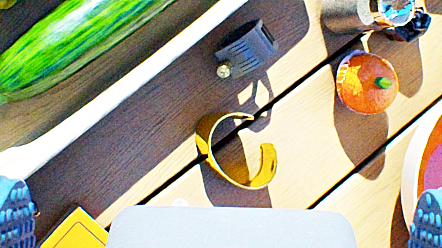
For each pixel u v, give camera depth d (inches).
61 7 20.41
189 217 4.11
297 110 25.02
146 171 22.83
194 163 23.87
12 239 6.60
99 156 22.23
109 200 22.36
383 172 26.45
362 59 24.76
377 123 26.36
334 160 25.62
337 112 25.68
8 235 6.53
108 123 22.35
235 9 22.18
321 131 25.41
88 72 21.82
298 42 25.05
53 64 19.95
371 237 26.23
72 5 20.33
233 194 24.04
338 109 25.69
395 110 26.67
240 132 24.23
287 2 24.87
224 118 23.91
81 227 21.54
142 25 21.21
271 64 24.62
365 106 24.60
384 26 23.17
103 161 22.28
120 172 22.50
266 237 3.98
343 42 25.78
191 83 23.44
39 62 19.83
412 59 26.98
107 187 22.34
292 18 24.95
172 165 23.18
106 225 22.34
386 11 22.56
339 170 25.70
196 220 4.09
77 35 20.06
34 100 21.20
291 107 24.93
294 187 24.97
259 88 24.43
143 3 20.73
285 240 3.96
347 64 24.88
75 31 20.06
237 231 4.01
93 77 21.88
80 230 21.53
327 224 4.11
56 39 19.95
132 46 22.37
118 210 22.47
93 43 20.30
